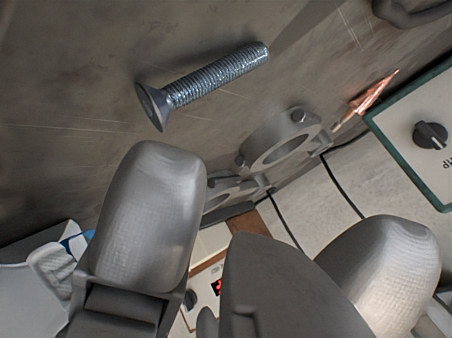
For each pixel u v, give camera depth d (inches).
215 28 4.97
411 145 14.88
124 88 5.11
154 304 3.12
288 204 30.72
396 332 2.84
